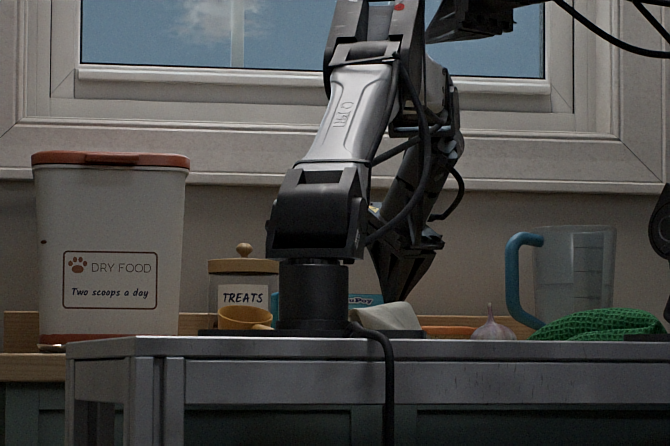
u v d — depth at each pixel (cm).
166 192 192.8
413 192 200.4
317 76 238.2
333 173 155.7
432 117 180.0
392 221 158.4
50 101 231.4
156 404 131.7
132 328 191.9
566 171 234.3
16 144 222.6
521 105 242.6
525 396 141.2
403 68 168.3
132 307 191.9
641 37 237.2
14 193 223.4
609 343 143.8
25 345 219.5
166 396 131.3
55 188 190.8
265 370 134.2
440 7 192.5
